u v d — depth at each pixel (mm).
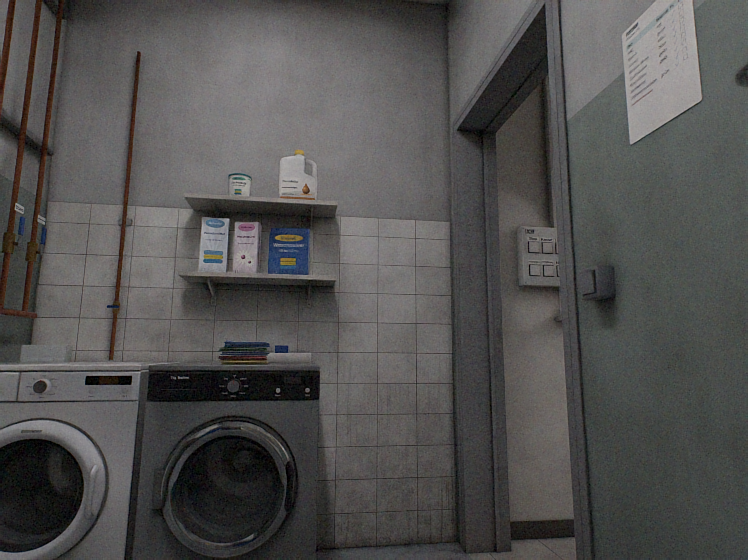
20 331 2093
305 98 2546
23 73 2064
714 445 908
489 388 2302
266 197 2430
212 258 2191
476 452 2245
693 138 978
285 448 1660
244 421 1651
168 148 2396
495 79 2033
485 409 2283
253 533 1594
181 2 2526
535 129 2723
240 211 2359
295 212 2368
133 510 1656
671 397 1014
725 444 885
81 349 2185
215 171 2413
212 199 2180
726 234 895
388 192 2532
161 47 2472
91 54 2412
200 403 1671
